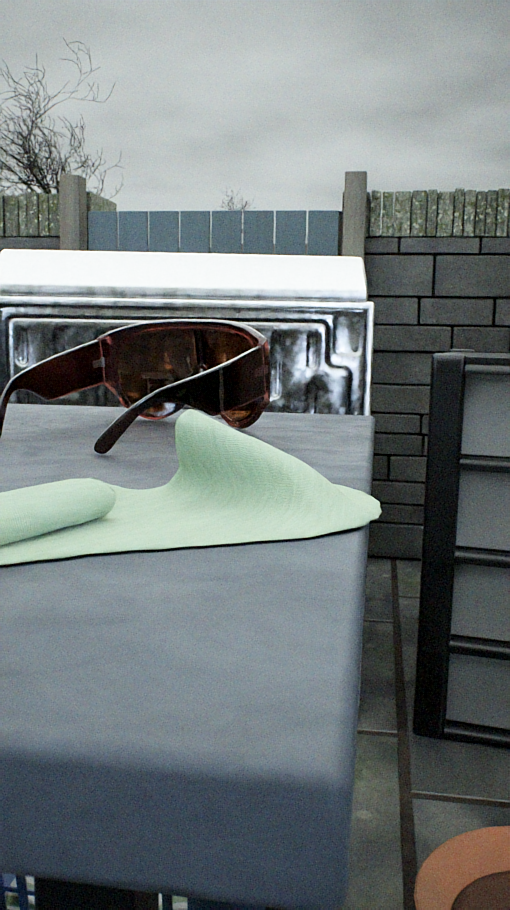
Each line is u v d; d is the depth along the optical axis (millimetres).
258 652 181
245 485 314
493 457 1584
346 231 2712
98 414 642
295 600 216
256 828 137
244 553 260
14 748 142
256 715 152
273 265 1604
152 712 153
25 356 1575
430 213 2750
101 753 140
